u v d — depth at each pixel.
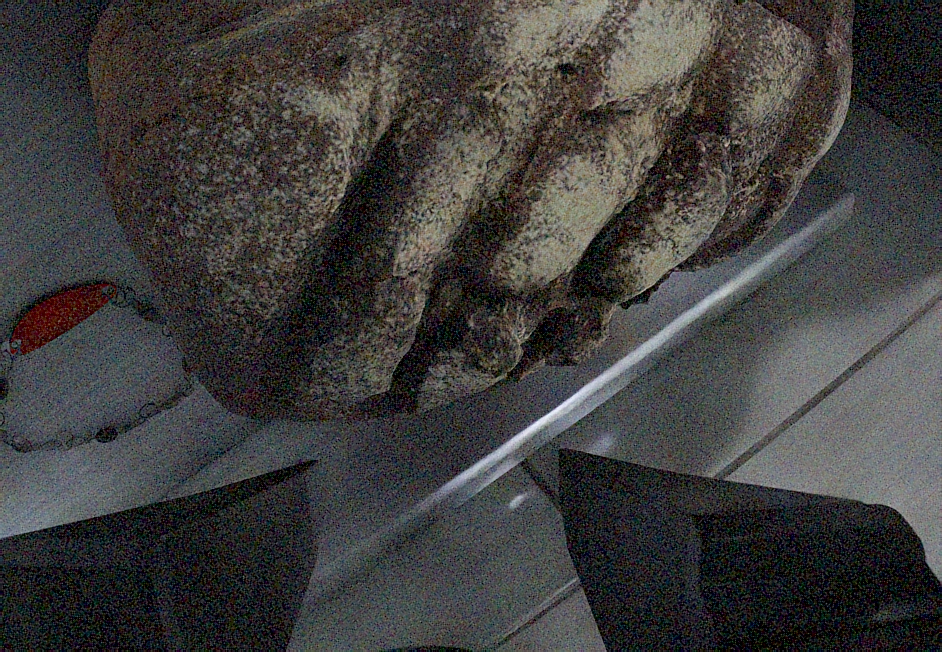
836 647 0.100
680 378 0.329
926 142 0.360
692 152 0.181
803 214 0.327
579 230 0.172
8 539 0.114
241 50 0.157
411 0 0.160
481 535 0.314
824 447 0.305
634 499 0.136
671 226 0.185
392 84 0.154
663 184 0.181
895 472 0.295
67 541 0.114
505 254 0.170
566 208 0.169
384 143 0.160
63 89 0.208
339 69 0.153
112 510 0.312
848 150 0.366
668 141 0.181
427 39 0.155
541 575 0.302
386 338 0.166
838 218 0.331
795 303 0.335
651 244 0.187
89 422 0.281
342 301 0.164
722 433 0.315
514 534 0.311
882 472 0.296
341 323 0.164
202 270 0.156
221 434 0.319
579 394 0.309
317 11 0.161
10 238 0.225
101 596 0.111
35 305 0.240
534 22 0.158
